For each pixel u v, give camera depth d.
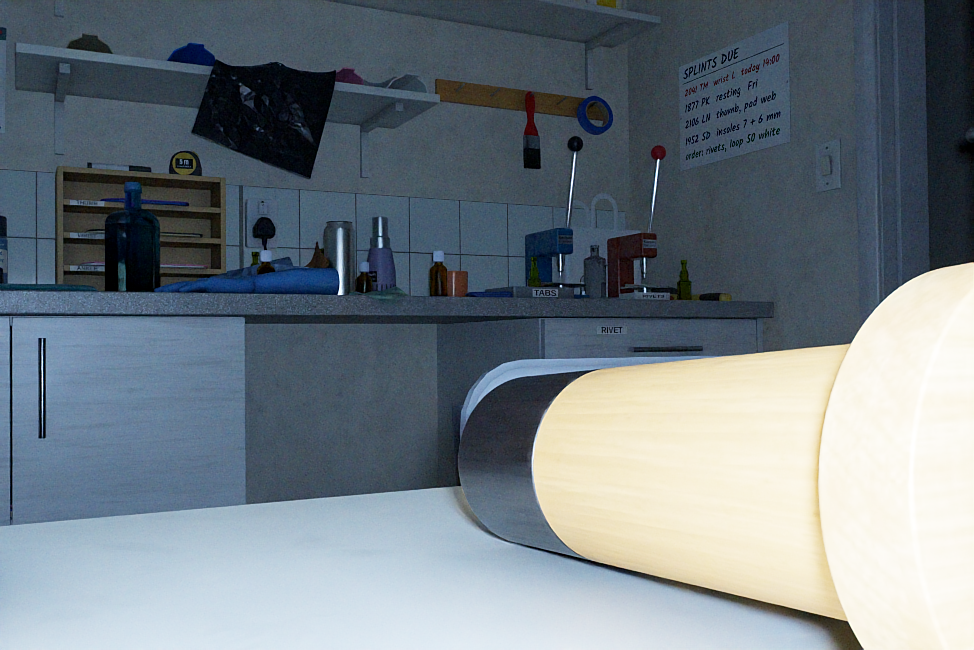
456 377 2.435
